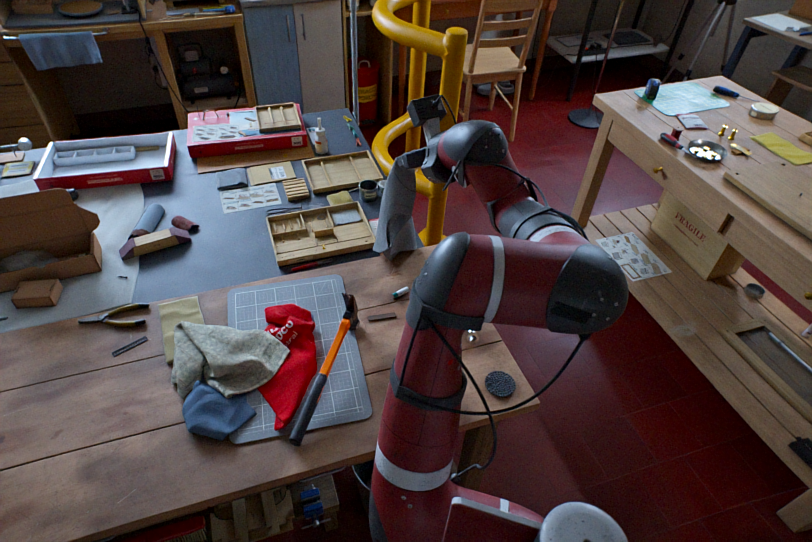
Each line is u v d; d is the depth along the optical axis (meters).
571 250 0.618
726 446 1.980
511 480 1.871
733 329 2.098
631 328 2.372
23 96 2.705
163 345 1.286
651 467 1.915
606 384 2.161
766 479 1.897
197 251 1.554
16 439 1.110
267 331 1.296
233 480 1.055
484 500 0.768
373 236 1.583
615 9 4.092
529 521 0.566
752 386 1.929
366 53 3.716
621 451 1.956
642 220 2.597
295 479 1.080
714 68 3.752
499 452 1.943
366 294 1.416
